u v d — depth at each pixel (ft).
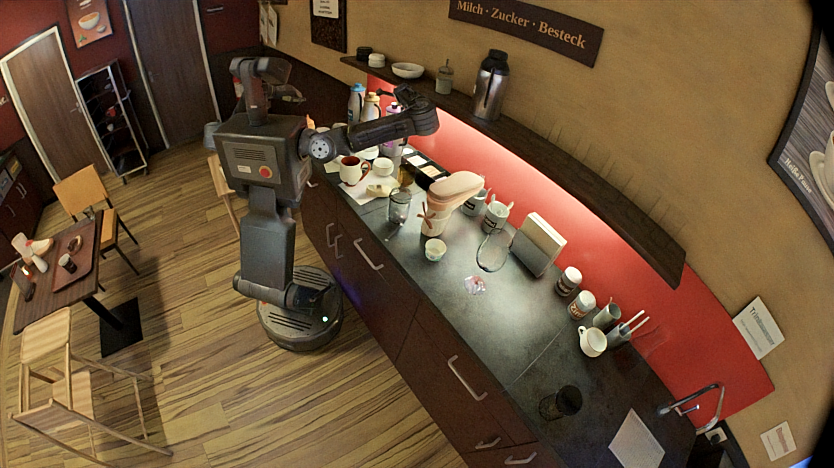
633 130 1.840
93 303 4.537
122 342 5.130
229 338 5.550
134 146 8.950
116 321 5.212
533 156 2.478
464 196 3.229
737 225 1.056
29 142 6.692
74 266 3.580
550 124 2.663
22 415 1.622
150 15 7.384
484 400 2.610
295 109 9.812
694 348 1.545
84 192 5.430
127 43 7.345
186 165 10.039
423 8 3.410
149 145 10.450
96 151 9.296
